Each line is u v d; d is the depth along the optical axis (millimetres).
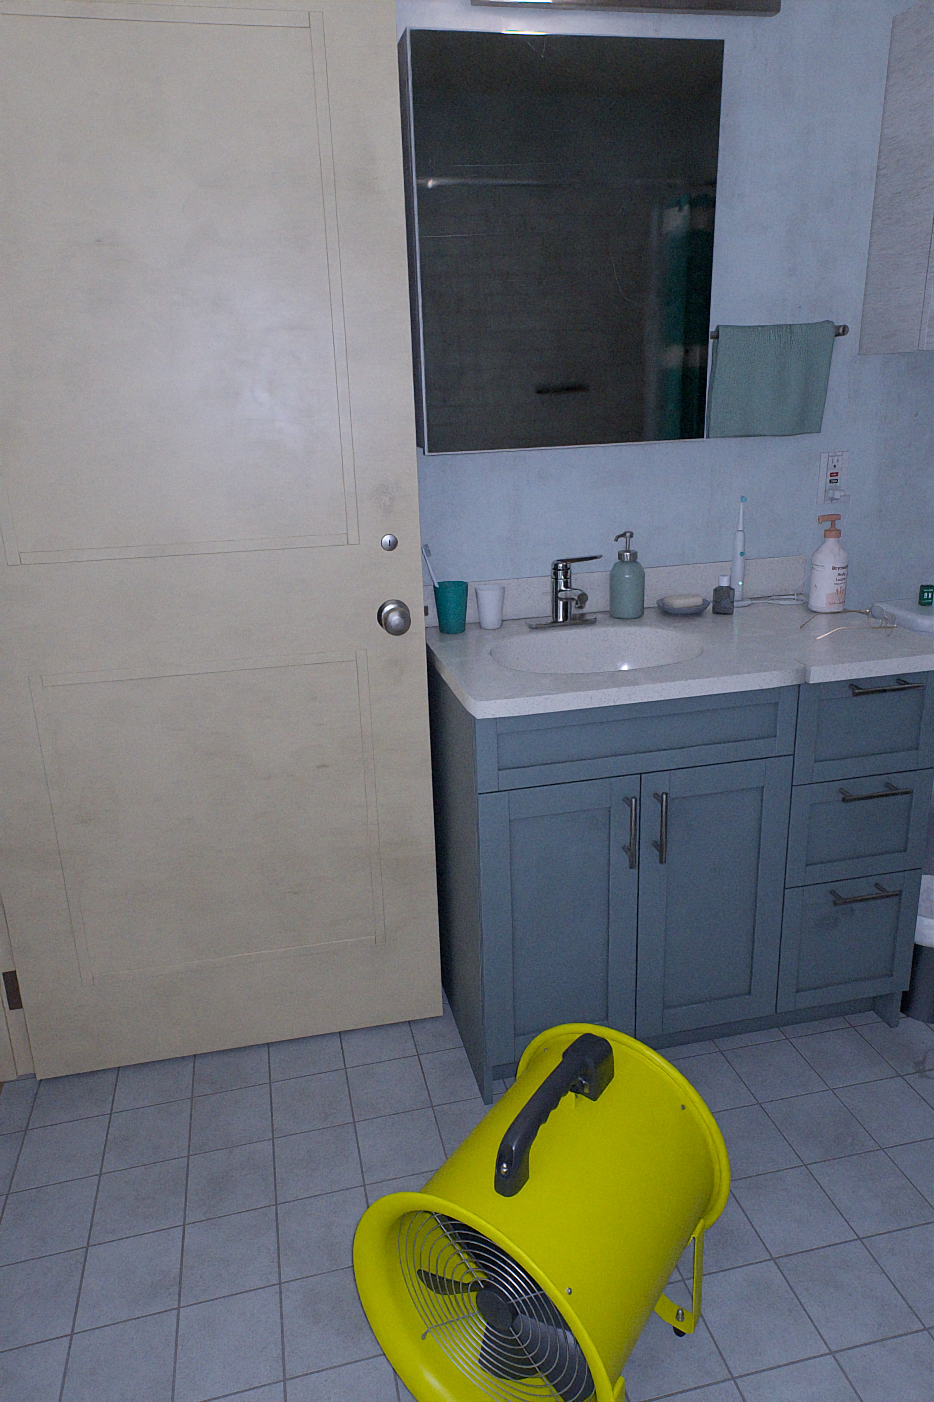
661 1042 1978
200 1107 1872
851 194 1995
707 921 1826
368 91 1549
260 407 1655
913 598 2271
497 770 1624
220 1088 1919
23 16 1438
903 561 2276
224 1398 1343
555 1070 1263
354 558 1762
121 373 1599
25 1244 1594
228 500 1690
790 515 2175
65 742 1760
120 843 1836
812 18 1880
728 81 1877
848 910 1895
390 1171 1703
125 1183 1703
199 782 1831
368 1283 1259
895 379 2137
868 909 1906
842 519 2208
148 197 1533
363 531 1751
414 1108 1846
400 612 1745
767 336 1956
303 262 1602
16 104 1467
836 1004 2055
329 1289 1491
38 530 1645
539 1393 1246
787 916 1855
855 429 2150
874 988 1959
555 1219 1146
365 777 1890
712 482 2109
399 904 1991
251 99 1522
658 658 1975
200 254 1570
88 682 1733
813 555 2031
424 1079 1922
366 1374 1365
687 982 1857
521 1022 1796
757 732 1729
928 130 1843
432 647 1882
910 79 1878
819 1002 1937
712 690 1639
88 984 1905
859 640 1822
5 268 1525
